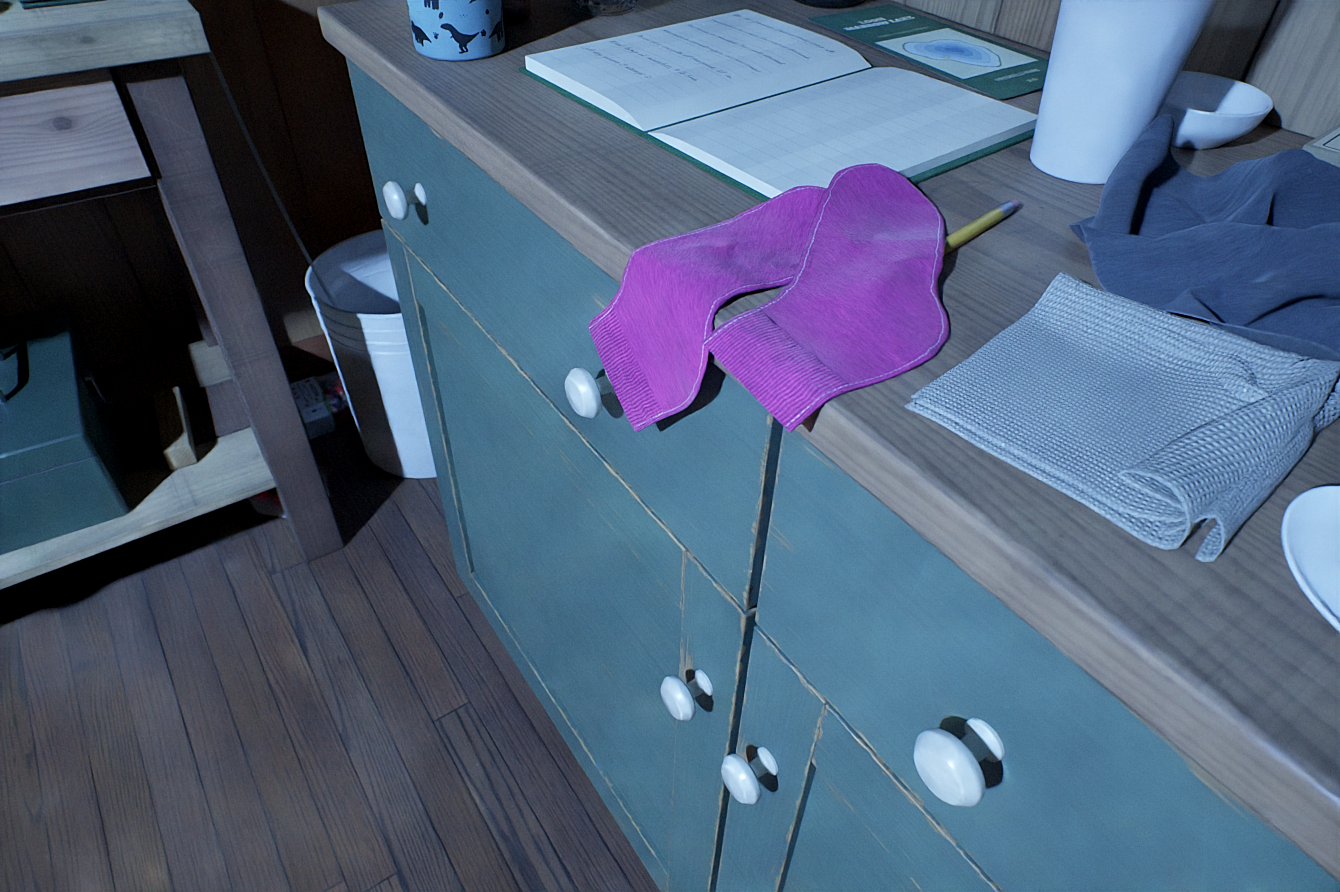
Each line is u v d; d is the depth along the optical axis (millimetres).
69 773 1145
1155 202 501
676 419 514
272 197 1542
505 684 1259
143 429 1378
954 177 541
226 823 1099
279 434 1255
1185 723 272
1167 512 309
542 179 526
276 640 1307
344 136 1554
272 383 1204
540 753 1179
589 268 538
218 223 1045
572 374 549
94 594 1365
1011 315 422
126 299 1497
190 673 1262
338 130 1543
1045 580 300
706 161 540
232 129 1444
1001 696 359
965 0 779
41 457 1126
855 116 588
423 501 1536
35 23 849
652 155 556
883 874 522
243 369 1168
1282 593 294
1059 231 490
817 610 458
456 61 683
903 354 390
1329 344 407
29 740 1178
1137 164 485
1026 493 327
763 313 412
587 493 692
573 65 645
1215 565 302
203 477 1299
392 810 1116
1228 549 308
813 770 545
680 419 509
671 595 622
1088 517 319
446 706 1230
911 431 353
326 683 1254
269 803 1119
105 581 1385
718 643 582
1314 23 576
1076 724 329
